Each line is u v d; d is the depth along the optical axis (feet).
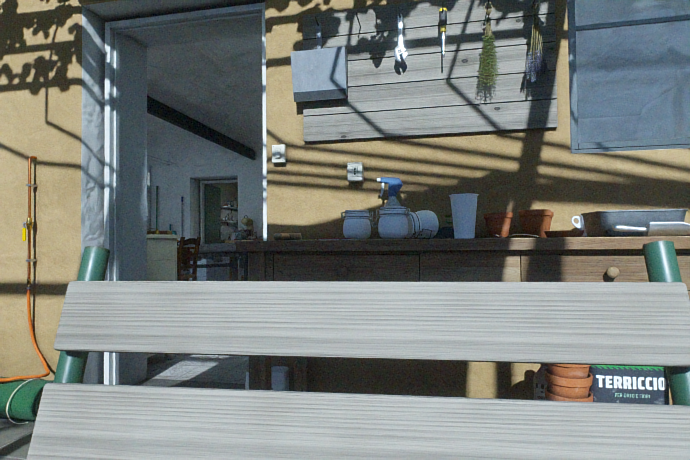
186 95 18.203
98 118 8.084
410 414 0.857
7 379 7.057
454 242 4.463
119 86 8.338
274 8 7.022
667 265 0.931
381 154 6.621
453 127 6.348
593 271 4.306
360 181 6.647
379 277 4.725
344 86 6.517
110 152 8.083
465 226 4.593
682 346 0.834
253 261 4.998
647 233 4.341
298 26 6.936
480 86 6.094
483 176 6.320
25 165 7.911
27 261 7.673
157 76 15.990
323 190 6.798
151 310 0.997
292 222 6.884
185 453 0.888
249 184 27.274
